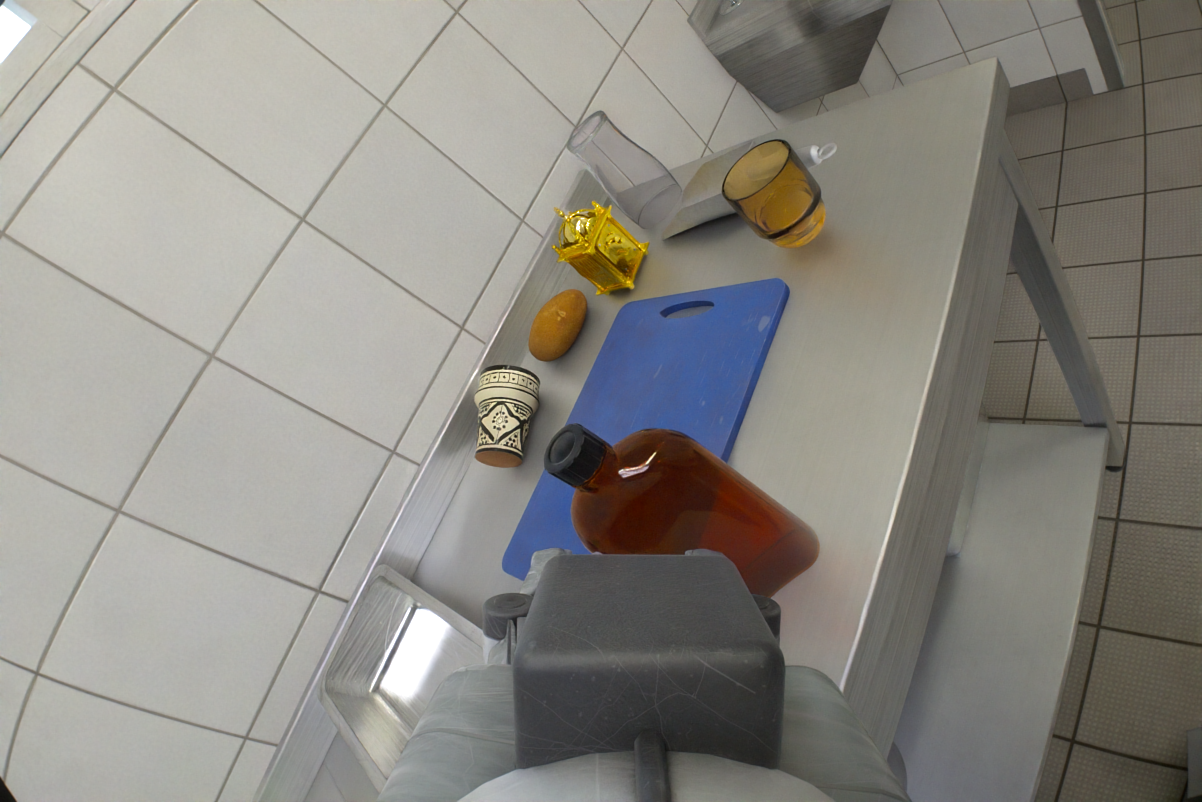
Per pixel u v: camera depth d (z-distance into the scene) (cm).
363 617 74.1
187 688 65.9
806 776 7.5
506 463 77.4
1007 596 92.4
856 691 38.2
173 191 65.1
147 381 64.0
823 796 6.9
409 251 82.9
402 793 7.2
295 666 73.7
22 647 55.3
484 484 81.1
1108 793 82.0
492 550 71.8
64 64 56.8
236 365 69.8
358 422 78.9
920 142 57.0
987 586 95.4
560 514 64.5
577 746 6.9
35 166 56.1
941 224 50.3
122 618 61.9
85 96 58.7
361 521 79.2
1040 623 87.1
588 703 6.8
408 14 81.8
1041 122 157.2
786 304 58.7
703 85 119.3
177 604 65.6
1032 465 99.8
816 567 42.8
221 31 67.2
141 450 63.6
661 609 7.9
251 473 70.9
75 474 59.4
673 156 114.1
